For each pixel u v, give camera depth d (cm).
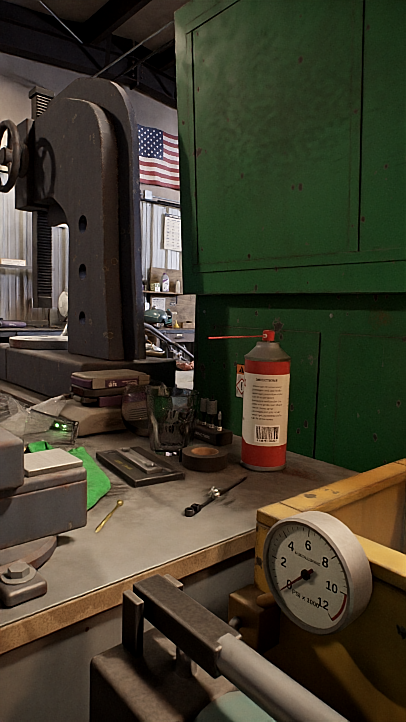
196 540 47.5
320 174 79.0
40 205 137.4
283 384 67.7
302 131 80.7
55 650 37.5
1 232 487.4
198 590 46.9
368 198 73.2
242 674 25.4
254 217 90.8
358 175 73.8
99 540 46.9
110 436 85.0
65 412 87.0
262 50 85.0
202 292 104.4
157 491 59.9
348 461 82.4
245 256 93.7
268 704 23.9
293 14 79.4
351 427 81.7
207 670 27.2
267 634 42.1
